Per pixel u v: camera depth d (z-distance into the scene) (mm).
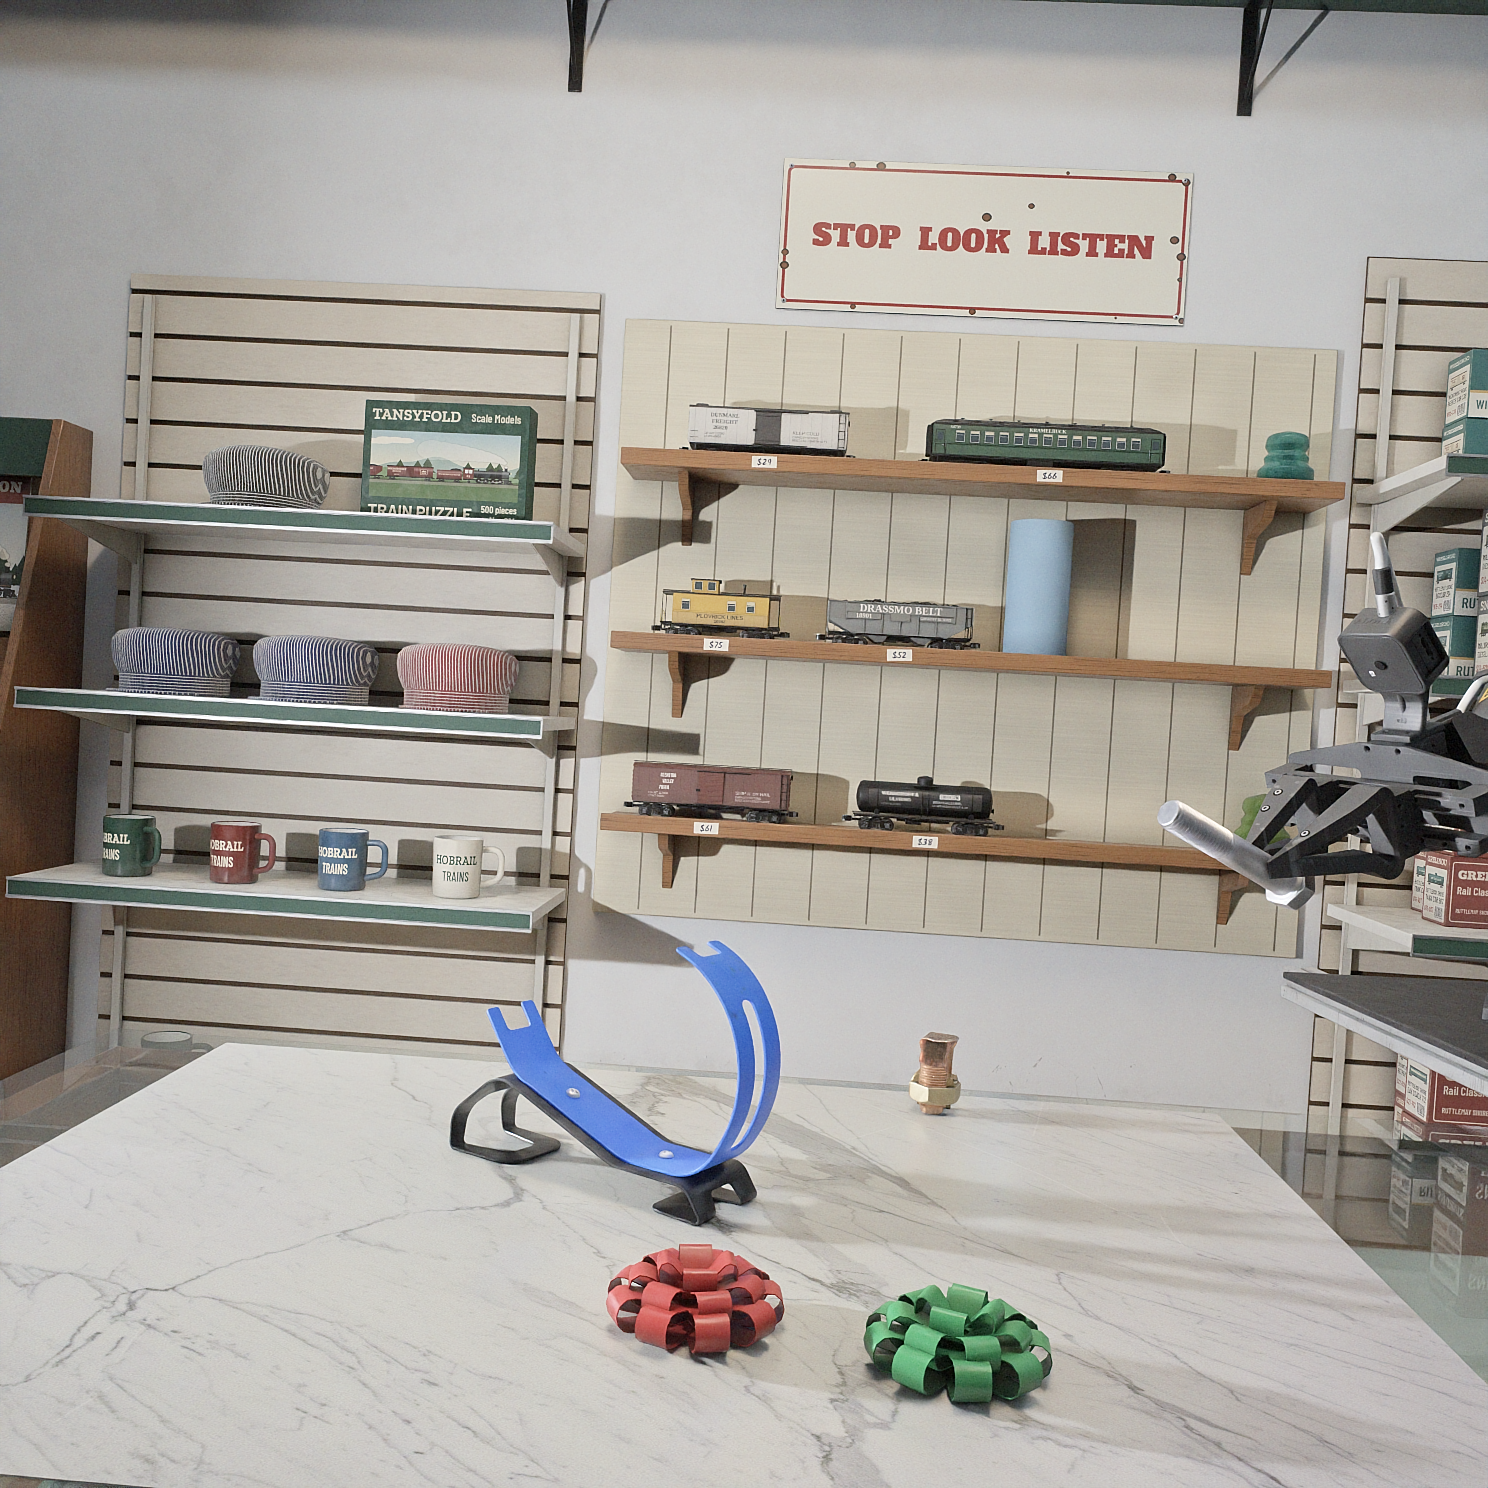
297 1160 699
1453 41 2337
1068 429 2259
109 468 2476
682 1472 435
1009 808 2395
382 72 2434
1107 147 2371
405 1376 486
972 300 2385
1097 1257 633
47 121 2467
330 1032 2473
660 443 2412
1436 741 823
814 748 2410
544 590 2427
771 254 2406
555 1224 634
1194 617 2371
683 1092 863
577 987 2455
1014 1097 2419
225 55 2447
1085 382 2371
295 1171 683
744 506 2407
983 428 2268
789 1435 461
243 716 2155
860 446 2394
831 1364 513
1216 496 2239
